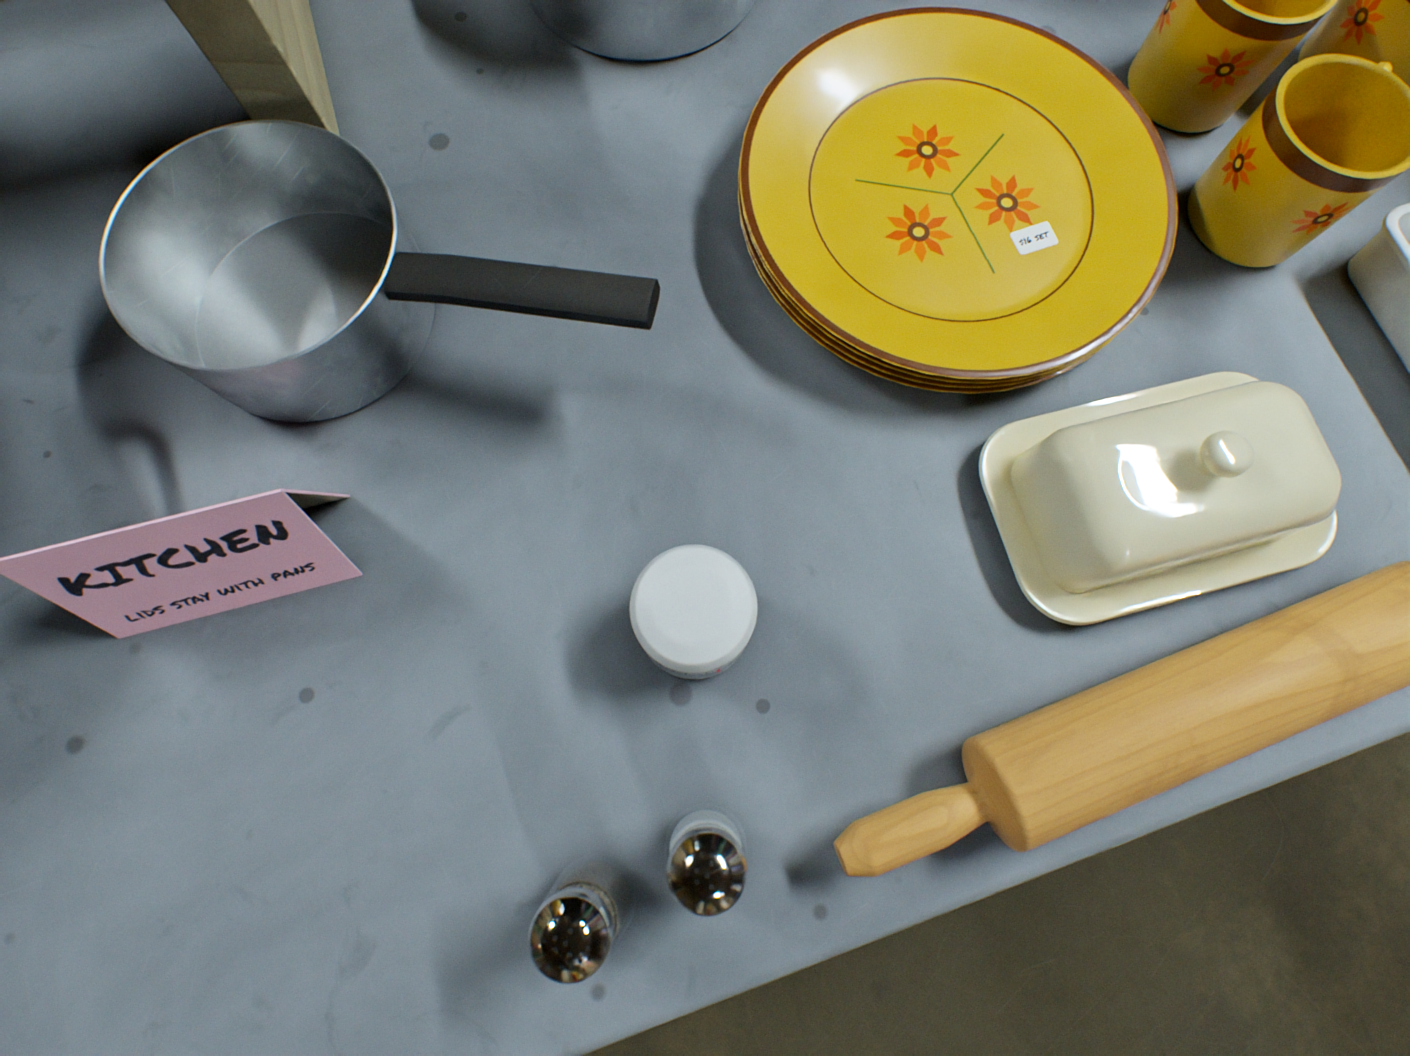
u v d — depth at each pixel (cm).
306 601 42.8
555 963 30.5
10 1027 36.9
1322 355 48.4
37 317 47.2
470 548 43.8
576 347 47.4
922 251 46.8
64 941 38.0
